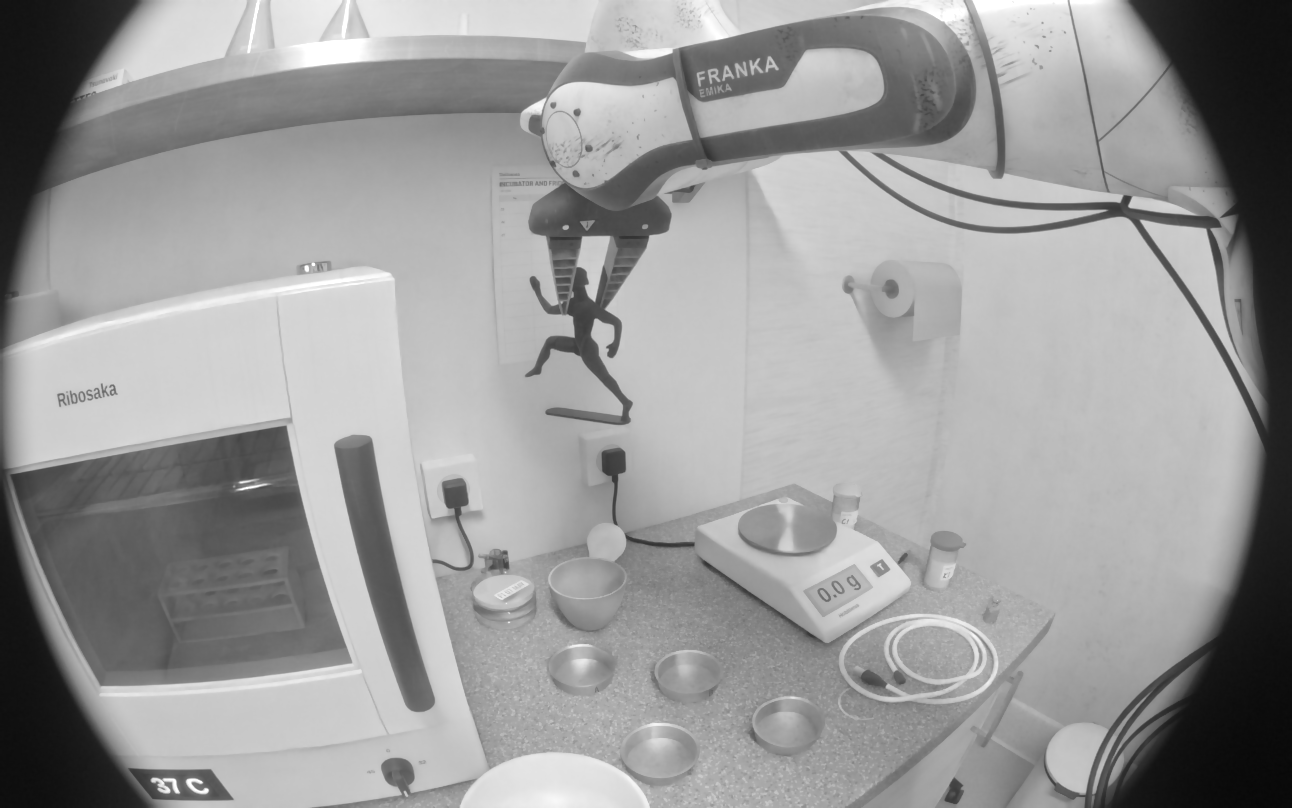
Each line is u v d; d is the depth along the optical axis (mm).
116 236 517
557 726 544
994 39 155
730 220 992
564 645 684
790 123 220
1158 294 833
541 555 903
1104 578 1012
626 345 953
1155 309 848
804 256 1094
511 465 904
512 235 816
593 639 697
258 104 478
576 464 959
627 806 406
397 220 733
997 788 1078
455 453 855
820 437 1232
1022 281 1185
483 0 693
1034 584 1219
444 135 732
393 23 643
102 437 237
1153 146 129
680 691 596
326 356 309
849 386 1243
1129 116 129
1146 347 886
